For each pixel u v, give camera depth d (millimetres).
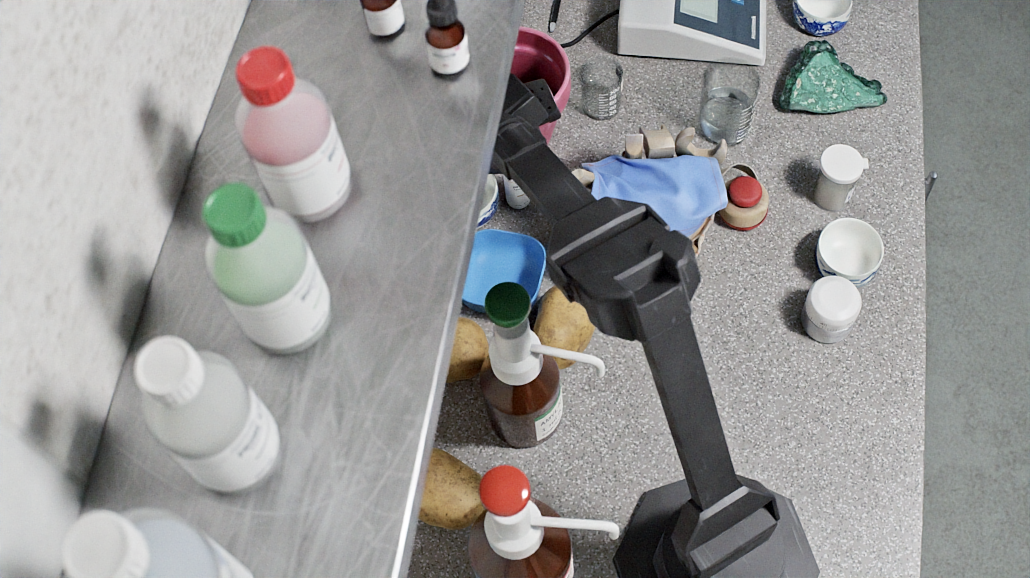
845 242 1323
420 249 769
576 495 1208
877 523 1175
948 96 2529
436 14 781
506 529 942
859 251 1318
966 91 2534
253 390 726
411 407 716
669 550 1092
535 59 1375
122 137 704
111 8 665
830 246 1322
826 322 1229
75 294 667
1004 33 2611
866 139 1400
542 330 1224
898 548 1160
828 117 1418
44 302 631
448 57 814
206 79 824
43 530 652
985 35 2610
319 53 853
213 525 685
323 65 847
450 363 1224
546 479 1218
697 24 1421
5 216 580
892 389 1244
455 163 800
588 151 1410
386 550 674
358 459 701
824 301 1231
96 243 687
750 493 1012
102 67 665
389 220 781
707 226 1274
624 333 902
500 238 1323
